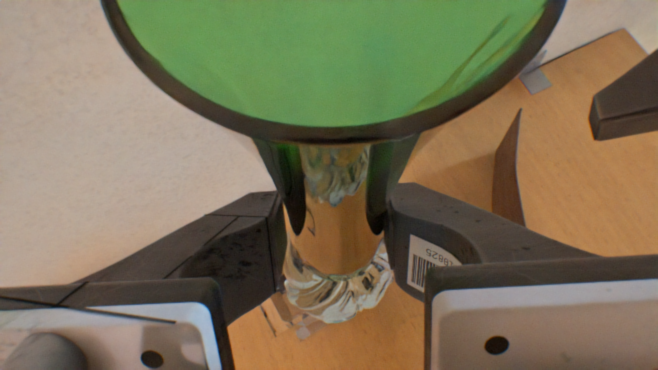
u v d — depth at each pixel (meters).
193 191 0.404
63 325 0.056
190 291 0.061
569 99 0.463
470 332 0.054
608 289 0.054
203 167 0.375
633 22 0.489
